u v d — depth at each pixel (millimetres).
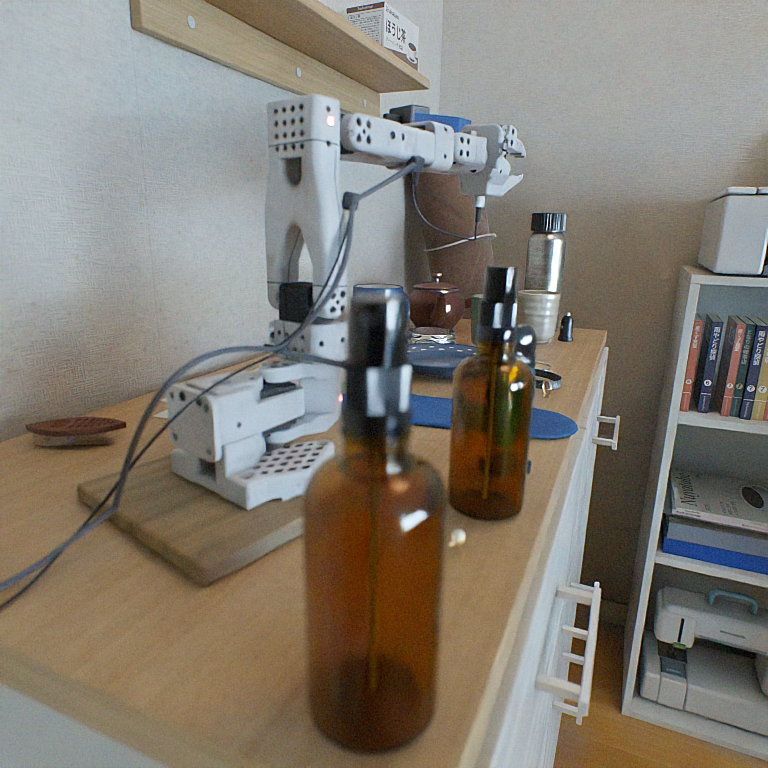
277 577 300
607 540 1490
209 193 701
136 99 586
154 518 334
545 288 986
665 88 1205
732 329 1048
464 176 560
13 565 306
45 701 245
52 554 298
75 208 538
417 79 967
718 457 1303
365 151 389
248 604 278
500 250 1424
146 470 398
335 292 384
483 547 332
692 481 1241
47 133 504
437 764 197
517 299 839
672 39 1180
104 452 458
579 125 1287
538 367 766
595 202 1311
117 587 289
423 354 788
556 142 1314
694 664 1267
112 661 240
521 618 314
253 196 780
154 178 620
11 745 289
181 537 314
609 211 1304
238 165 744
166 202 639
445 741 206
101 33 540
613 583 1511
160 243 639
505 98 1336
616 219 1302
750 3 1116
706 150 1201
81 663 239
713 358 1040
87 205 549
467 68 1354
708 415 1055
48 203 513
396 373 177
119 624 263
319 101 352
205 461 376
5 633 256
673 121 1213
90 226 555
